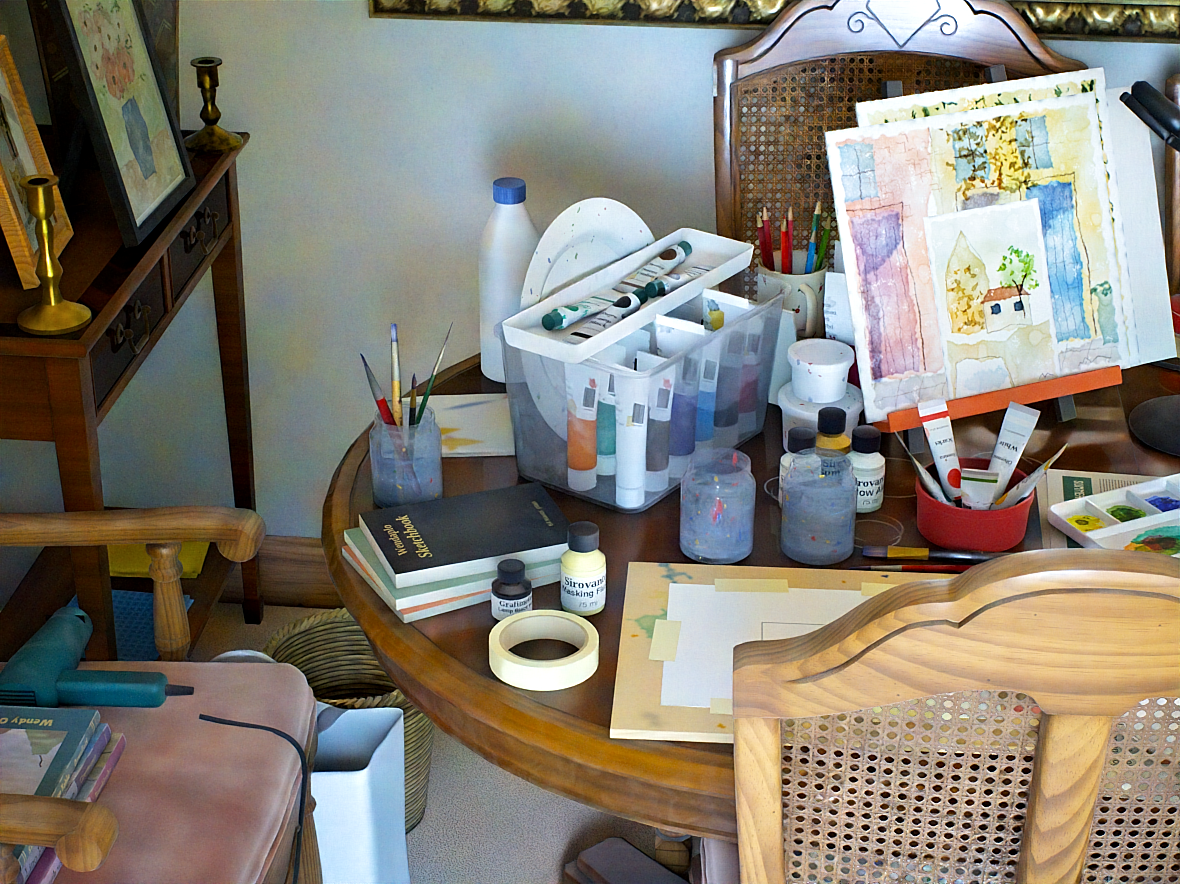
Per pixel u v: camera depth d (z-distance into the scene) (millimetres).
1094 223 2419
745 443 2387
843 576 2112
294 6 3070
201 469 3423
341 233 3217
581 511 2247
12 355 2501
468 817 2998
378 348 3295
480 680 1962
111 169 2680
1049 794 1567
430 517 2156
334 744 2792
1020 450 2213
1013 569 1453
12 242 2577
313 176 3182
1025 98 2381
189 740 2327
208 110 3044
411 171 3162
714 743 1875
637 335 2285
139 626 3076
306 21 3078
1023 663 1491
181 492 3446
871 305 2310
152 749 2308
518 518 2154
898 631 1492
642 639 2008
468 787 3060
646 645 1999
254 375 3338
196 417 3382
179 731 2340
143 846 2166
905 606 1480
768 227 2605
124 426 3403
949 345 2349
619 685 1939
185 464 3422
